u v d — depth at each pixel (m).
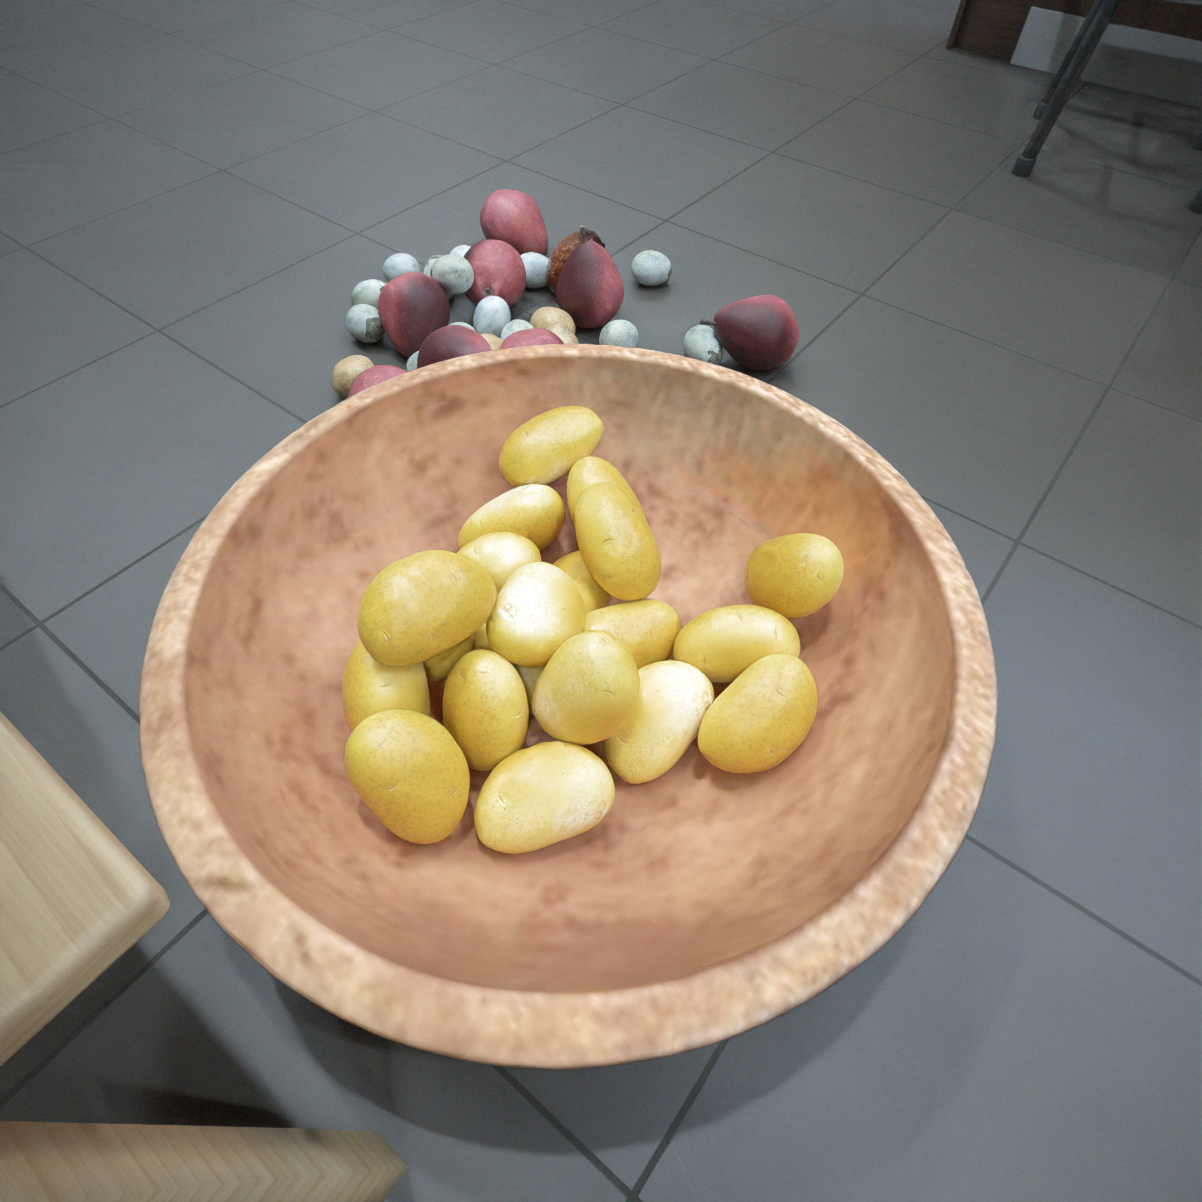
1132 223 1.086
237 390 0.812
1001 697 0.593
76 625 0.619
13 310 0.897
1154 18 1.332
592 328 0.883
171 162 1.149
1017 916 0.492
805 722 0.482
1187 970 0.473
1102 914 0.493
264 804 0.423
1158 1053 0.445
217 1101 0.422
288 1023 0.446
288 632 0.522
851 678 0.517
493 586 0.474
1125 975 0.471
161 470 0.733
